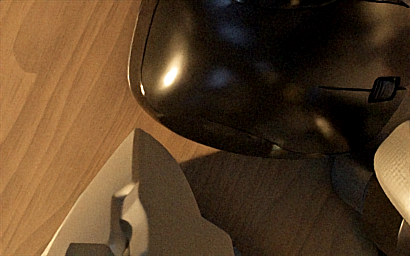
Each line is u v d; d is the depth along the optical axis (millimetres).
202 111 176
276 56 170
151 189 72
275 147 190
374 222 209
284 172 234
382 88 198
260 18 168
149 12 177
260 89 172
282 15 170
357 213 255
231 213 232
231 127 180
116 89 197
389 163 136
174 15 170
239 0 168
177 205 74
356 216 256
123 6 188
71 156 200
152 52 176
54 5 180
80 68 190
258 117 177
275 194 236
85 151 201
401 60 205
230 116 177
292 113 179
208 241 71
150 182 76
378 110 206
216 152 219
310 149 199
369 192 212
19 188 198
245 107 174
